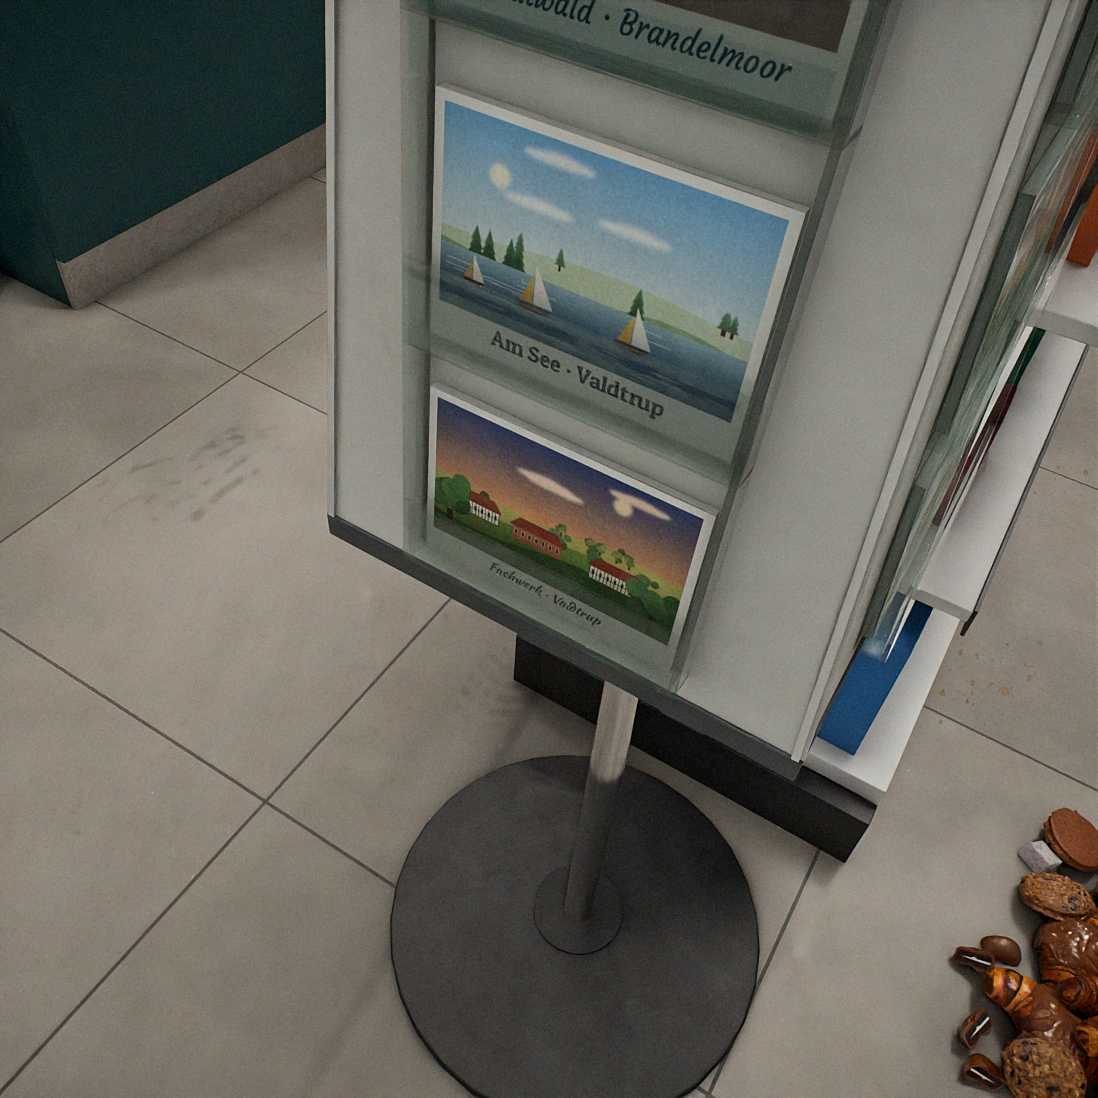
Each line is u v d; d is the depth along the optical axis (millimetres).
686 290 367
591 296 390
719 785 1256
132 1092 1007
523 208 383
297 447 1645
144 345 1796
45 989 1066
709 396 387
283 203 2148
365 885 1161
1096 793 1306
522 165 373
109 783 1226
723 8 304
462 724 1313
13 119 1585
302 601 1432
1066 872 1230
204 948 1103
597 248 376
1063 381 1161
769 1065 1060
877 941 1156
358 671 1358
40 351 1766
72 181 1717
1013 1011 1079
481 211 394
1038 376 1165
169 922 1119
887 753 1173
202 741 1272
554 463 454
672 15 313
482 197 390
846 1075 1059
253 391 1732
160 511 1531
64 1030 1041
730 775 1229
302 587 1449
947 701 1388
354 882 1162
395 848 1193
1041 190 353
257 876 1160
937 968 1140
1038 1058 1028
